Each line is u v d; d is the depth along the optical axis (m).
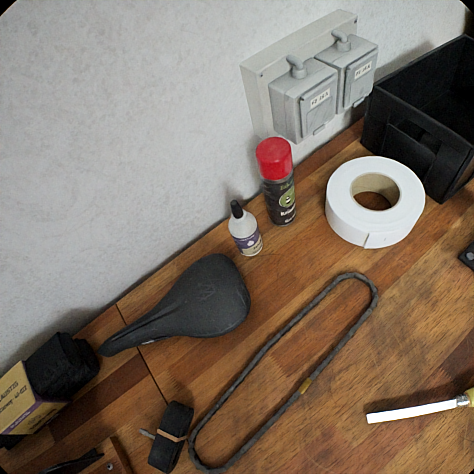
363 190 0.508
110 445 0.385
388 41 0.507
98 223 0.405
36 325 0.460
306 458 0.346
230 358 0.429
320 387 0.384
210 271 0.441
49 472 0.293
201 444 0.380
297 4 0.349
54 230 0.367
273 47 0.367
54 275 0.417
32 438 0.426
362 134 0.531
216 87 0.371
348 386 0.376
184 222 0.519
